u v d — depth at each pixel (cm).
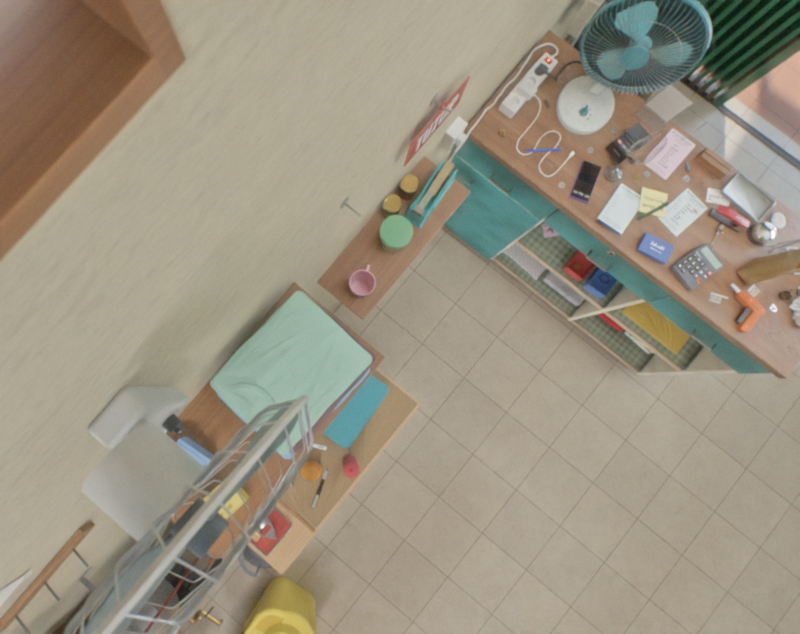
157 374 73.5
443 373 243.7
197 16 29.8
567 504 237.4
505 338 245.4
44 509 73.4
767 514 237.0
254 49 36.9
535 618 232.2
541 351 244.8
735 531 236.2
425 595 233.2
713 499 237.7
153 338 61.6
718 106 255.8
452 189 139.0
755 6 220.1
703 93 257.9
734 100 257.9
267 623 230.4
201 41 31.6
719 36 229.5
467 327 246.0
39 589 105.2
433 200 137.1
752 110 257.4
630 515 236.9
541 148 165.3
